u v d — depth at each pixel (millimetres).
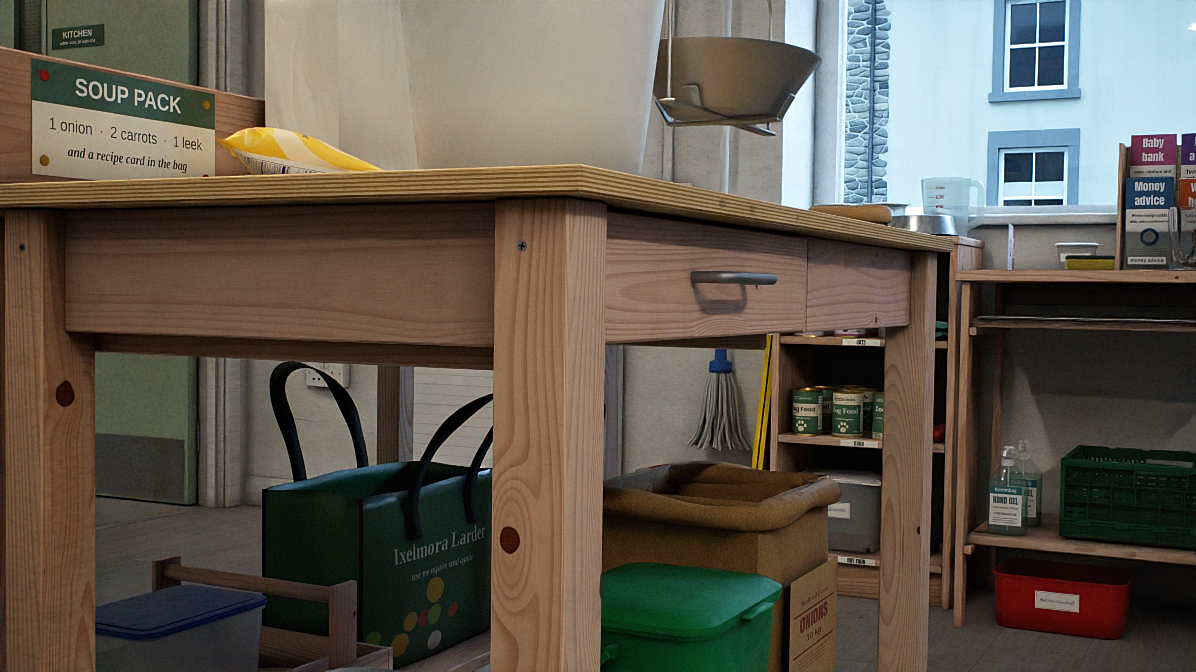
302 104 1293
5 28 4590
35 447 1062
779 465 3226
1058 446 3227
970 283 2839
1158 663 2613
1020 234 3252
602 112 925
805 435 3192
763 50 1555
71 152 1114
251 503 4359
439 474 2069
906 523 1764
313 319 961
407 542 1790
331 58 1268
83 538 1100
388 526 1758
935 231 3039
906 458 1761
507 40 900
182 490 4302
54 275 1065
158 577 1707
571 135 916
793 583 1568
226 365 4273
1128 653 2684
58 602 1079
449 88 922
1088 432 3195
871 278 1575
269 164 1044
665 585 1391
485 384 3838
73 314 1070
